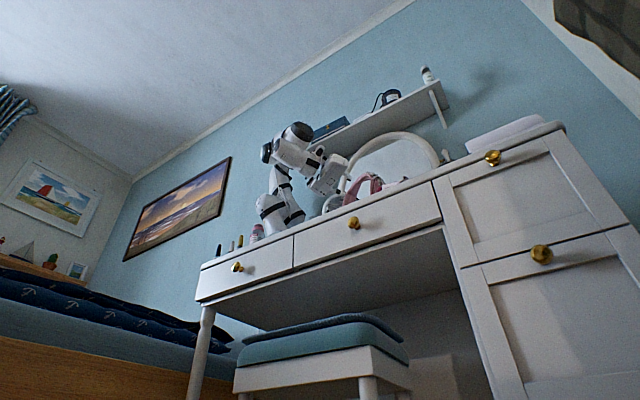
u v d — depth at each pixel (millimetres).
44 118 2778
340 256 874
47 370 742
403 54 1859
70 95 2612
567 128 1106
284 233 989
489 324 569
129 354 926
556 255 566
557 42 1308
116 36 2261
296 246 938
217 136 2767
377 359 680
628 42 371
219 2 2109
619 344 472
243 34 2271
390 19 2142
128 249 2570
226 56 2392
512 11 1542
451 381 893
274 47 2348
